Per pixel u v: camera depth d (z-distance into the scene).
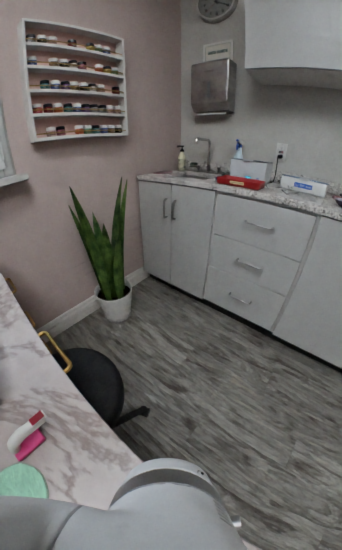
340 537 0.326
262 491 0.581
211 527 0.052
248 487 0.605
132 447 0.773
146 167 1.369
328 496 0.492
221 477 0.653
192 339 1.286
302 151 1.003
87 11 0.581
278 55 0.614
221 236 1.117
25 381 0.297
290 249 0.882
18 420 0.242
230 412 0.891
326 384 0.940
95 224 1.183
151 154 1.352
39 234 0.992
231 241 1.087
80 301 1.384
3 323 0.405
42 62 0.577
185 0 0.819
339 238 0.706
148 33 0.864
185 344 1.255
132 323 1.410
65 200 1.031
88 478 0.191
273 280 1.014
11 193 0.803
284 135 1.024
